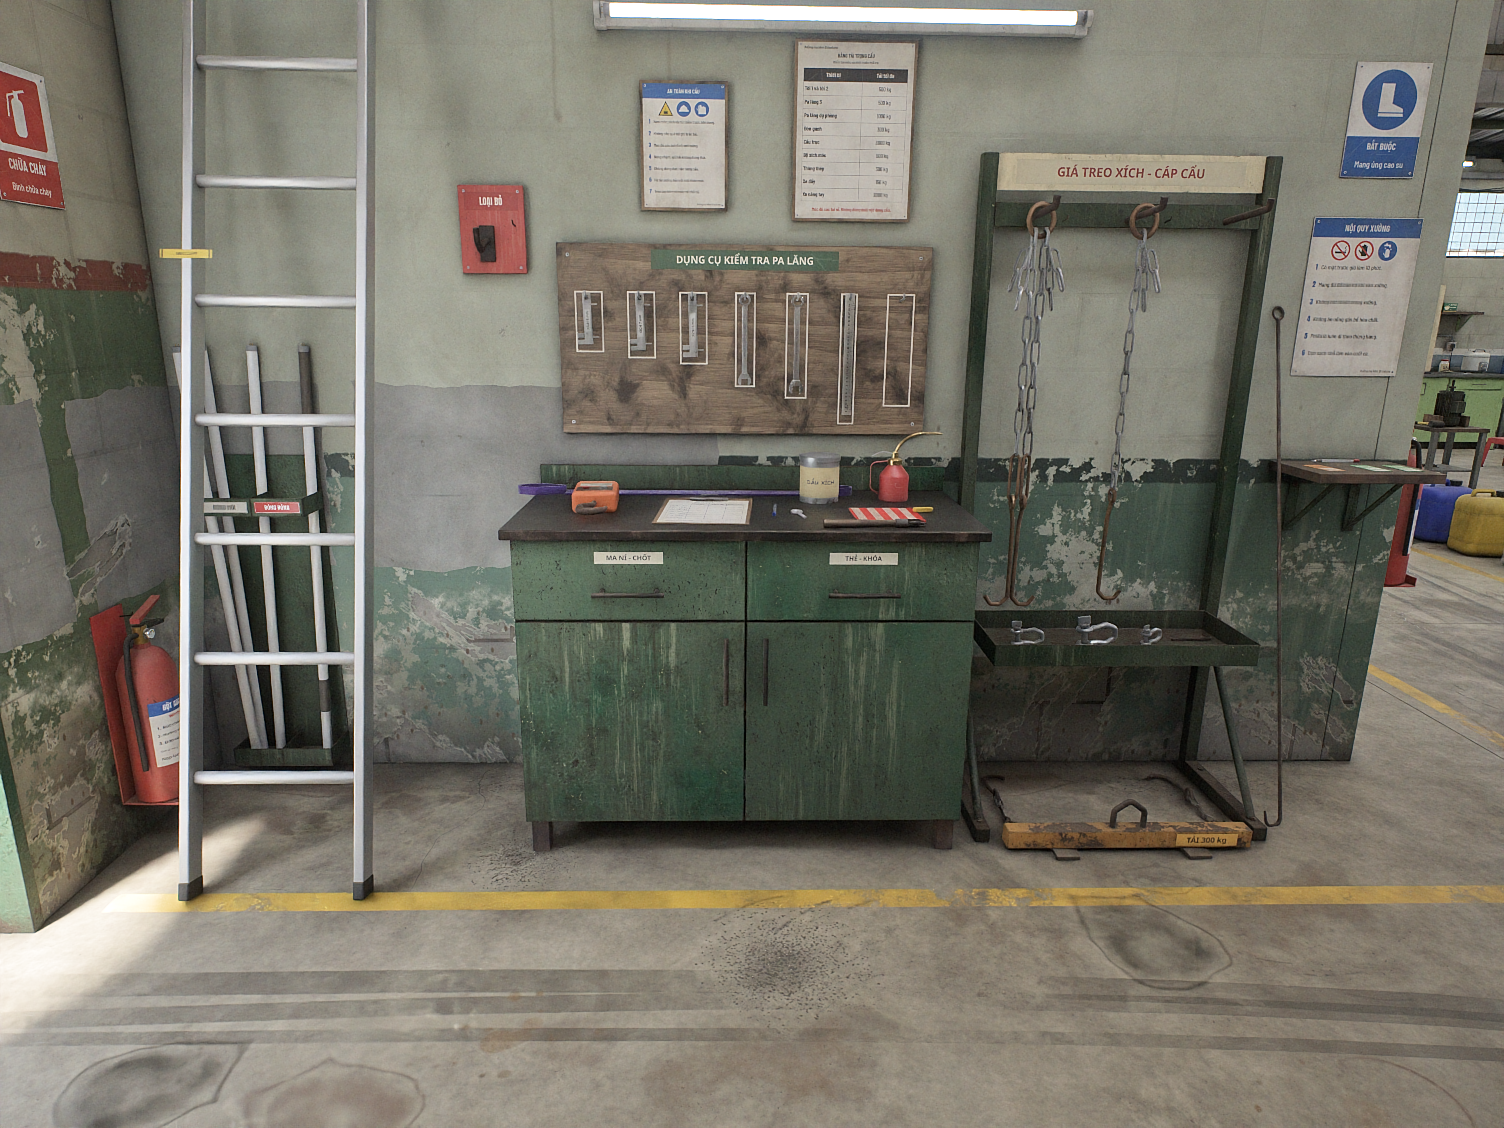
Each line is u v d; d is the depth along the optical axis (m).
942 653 2.270
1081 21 2.328
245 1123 1.601
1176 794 2.739
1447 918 2.183
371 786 2.230
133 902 2.193
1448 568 5.274
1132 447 2.682
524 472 2.657
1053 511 2.725
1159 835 2.429
